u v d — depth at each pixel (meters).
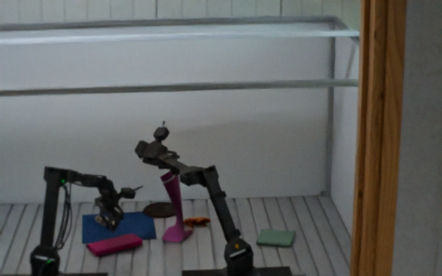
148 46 3.507
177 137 3.633
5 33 3.454
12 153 3.611
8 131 3.581
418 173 1.843
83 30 3.471
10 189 3.660
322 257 3.159
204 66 3.546
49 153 3.621
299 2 3.631
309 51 3.553
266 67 3.563
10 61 3.491
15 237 3.351
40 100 3.549
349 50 3.249
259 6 3.622
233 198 3.877
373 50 1.751
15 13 3.544
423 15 1.737
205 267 3.096
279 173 3.709
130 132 3.614
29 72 3.510
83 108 3.570
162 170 3.673
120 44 3.498
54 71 3.515
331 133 3.646
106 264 3.124
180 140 3.637
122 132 3.612
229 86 2.457
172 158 2.988
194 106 3.596
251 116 3.623
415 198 1.860
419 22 1.741
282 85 2.465
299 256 3.171
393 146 1.802
